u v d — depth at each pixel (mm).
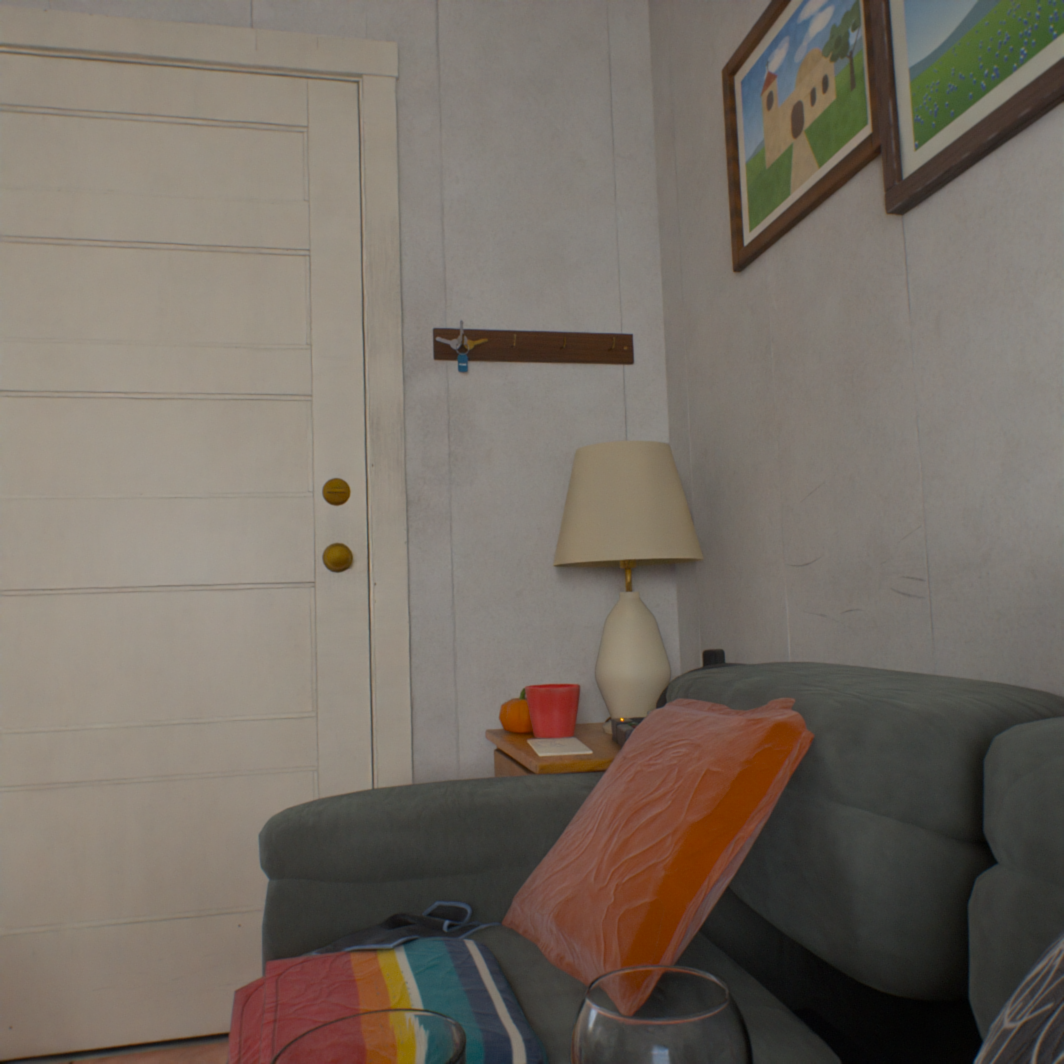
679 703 1290
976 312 1176
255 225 2067
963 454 1204
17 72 1991
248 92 2090
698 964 1027
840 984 1226
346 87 2138
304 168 2105
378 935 1138
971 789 828
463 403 2127
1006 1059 453
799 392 1614
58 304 1977
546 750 1633
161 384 1995
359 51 2130
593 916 993
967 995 833
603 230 2236
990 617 1161
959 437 1211
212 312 2042
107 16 2020
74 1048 1848
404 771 2009
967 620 1202
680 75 2116
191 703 1961
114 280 2005
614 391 2205
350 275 2101
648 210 2265
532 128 2222
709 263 1976
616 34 2290
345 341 2085
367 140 2117
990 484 1157
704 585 2030
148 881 1913
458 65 2197
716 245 1940
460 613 2082
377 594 2031
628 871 988
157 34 2039
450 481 2108
